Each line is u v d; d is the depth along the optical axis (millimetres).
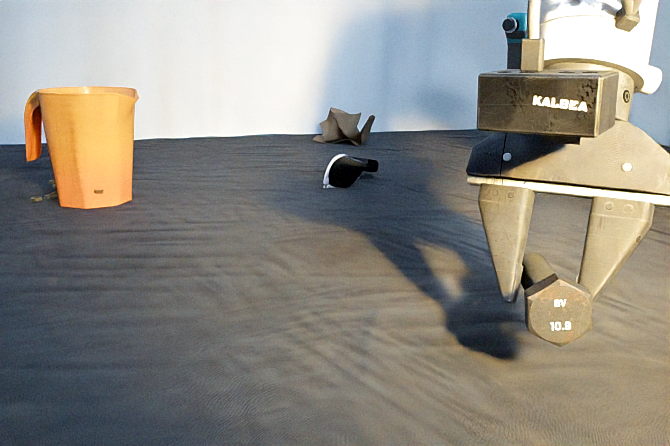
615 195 390
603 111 325
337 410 364
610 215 385
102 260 603
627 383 398
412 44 1517
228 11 1347
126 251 631
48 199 828
